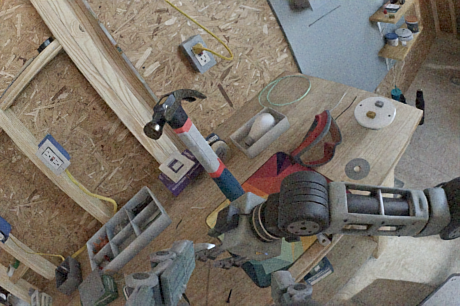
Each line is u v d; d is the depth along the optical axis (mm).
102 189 868
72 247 873
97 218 812
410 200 310
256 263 493
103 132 802
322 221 300
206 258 451
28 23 531
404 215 303
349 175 523
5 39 503
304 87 825
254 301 435
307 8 884
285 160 650
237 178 692
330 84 769
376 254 1014
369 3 1058
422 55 1666
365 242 957
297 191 320
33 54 582
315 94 772
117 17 611
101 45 703
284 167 636
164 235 673
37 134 679
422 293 768
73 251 880
